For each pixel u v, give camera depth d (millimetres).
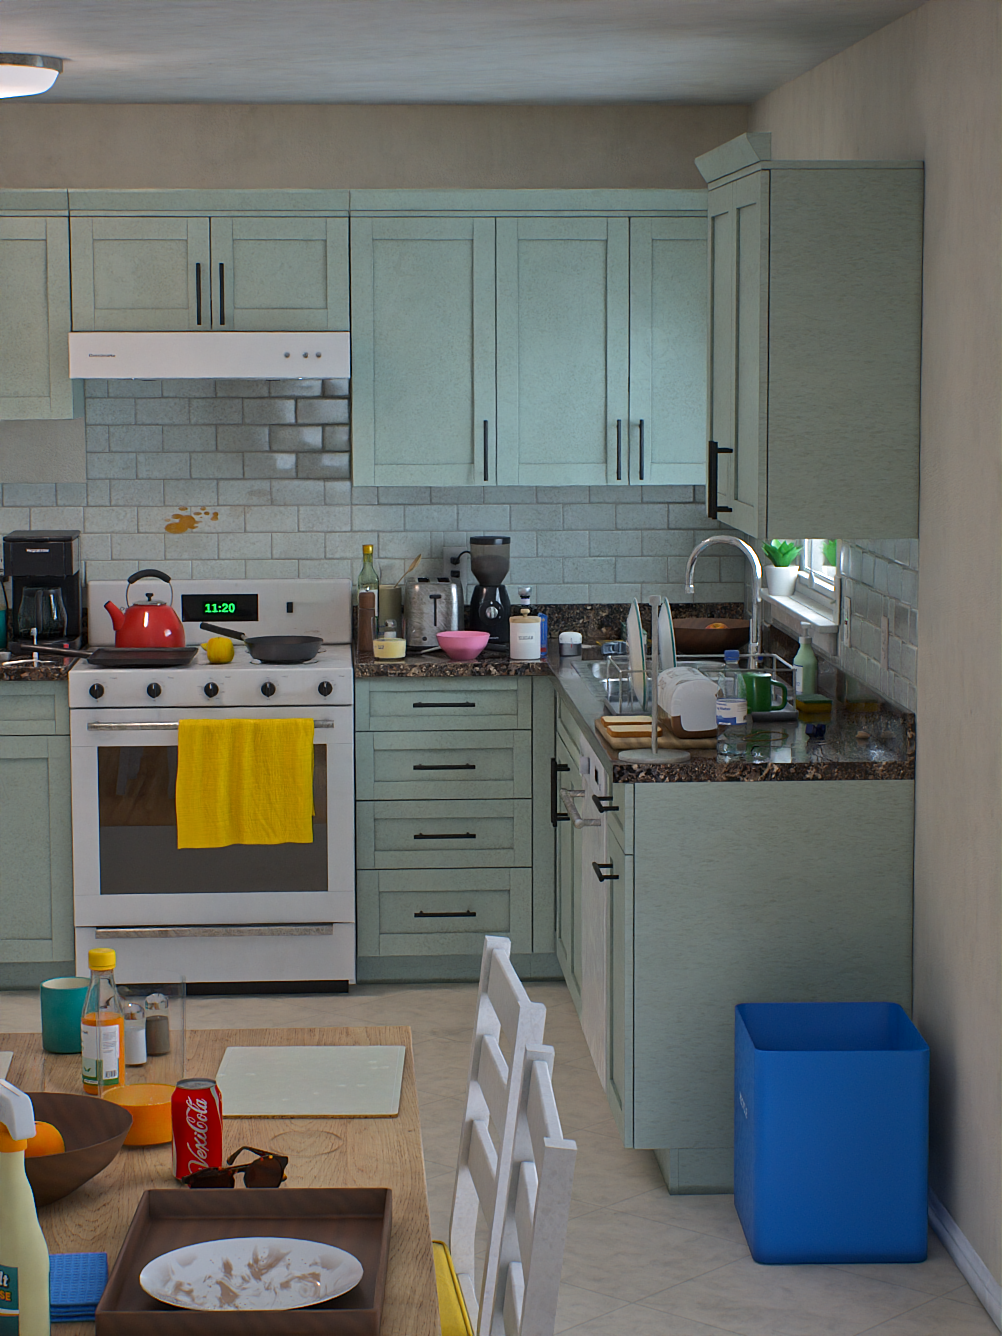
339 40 6272
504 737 7614
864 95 6272
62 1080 3913
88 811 7499
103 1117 3482
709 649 7650
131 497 8075
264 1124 3689
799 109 7156
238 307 7712
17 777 7558
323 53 6555
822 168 5620
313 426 8082
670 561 8187
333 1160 3526
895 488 5703
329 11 5720
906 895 5804
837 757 5827
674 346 7794
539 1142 3158
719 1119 5836
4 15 5788
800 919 5797
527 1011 3605
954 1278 5333
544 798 7642
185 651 7759
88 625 8035
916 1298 5222
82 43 6330
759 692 6412
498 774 7633
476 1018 4032
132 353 7574
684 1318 5117
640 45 6397
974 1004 5258
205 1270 3072
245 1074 3916
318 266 7712
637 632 6425
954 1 5352
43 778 7562
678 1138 5836
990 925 5120
